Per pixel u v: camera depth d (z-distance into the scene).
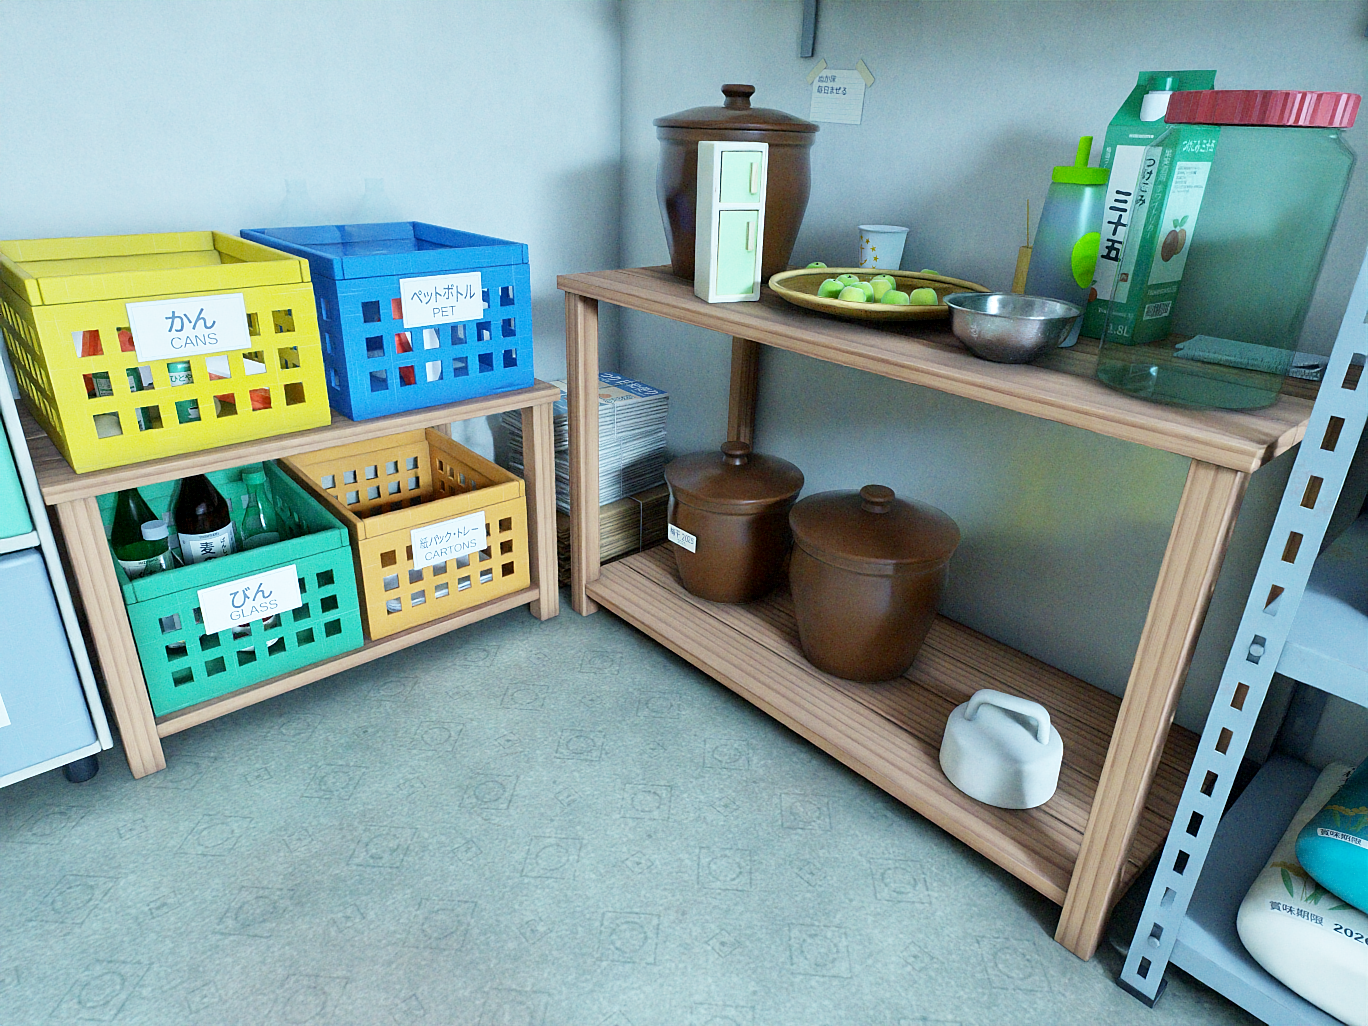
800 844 1.125
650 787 1.212
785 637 1.450
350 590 1.336
